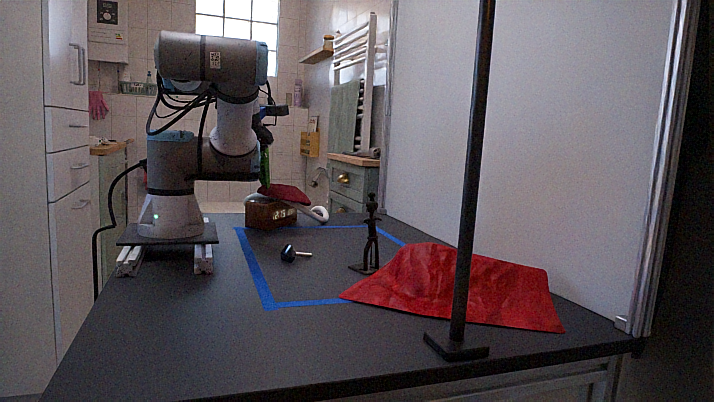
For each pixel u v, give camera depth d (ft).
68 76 5.018
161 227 2.820
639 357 3.310
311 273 2.701
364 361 1.682
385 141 4.827
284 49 11.250
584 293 2.379
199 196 10.515
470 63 3.397
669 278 3.165
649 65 2.027
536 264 2.725
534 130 2.746
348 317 2.082
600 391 2.064
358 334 1.909
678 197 3.001
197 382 1.472
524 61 2.829
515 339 1.944
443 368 1.674
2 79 4.166
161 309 2.037
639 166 2.078
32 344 4.616
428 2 4.019
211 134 2.873
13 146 4.286
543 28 2.668
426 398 1.736
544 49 2.662
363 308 2.201
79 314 5.564
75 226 5.395
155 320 1.919
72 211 5.246
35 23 4.190
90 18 9.389
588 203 2.358
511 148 2.950
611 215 2.223
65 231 4.922
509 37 2.966
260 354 1.687
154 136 2.806
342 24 8.803
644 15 2.047
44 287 4.577
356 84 7.230
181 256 2.884
